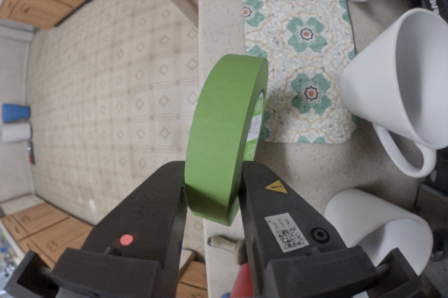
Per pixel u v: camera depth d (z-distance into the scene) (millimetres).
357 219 109
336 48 157
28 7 961
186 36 1131
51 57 1679
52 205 2082
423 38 73
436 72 79
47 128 1845
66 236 1323
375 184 166
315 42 163
